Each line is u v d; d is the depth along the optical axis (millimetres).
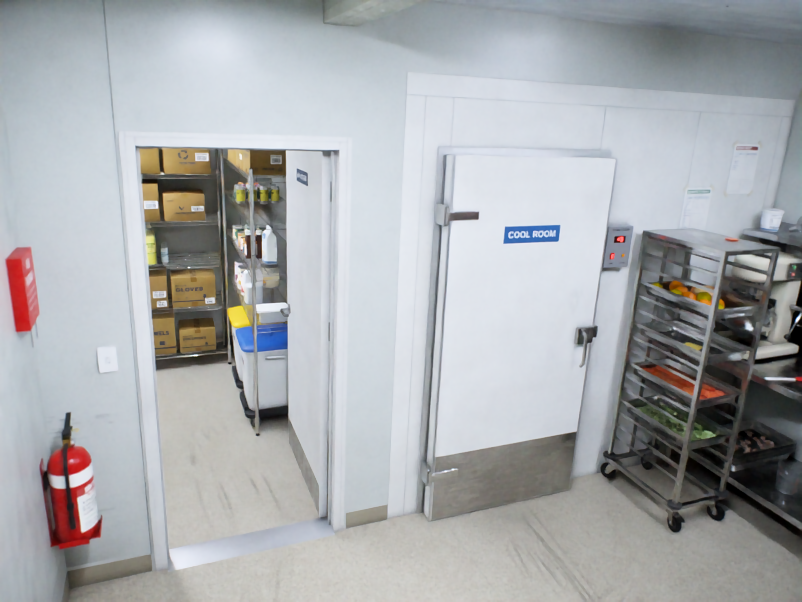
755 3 2408
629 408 3697
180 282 5024
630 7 2608
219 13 2382
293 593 2850
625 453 3896
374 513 3354
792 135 3716
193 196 4871
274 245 4178
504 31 2845
